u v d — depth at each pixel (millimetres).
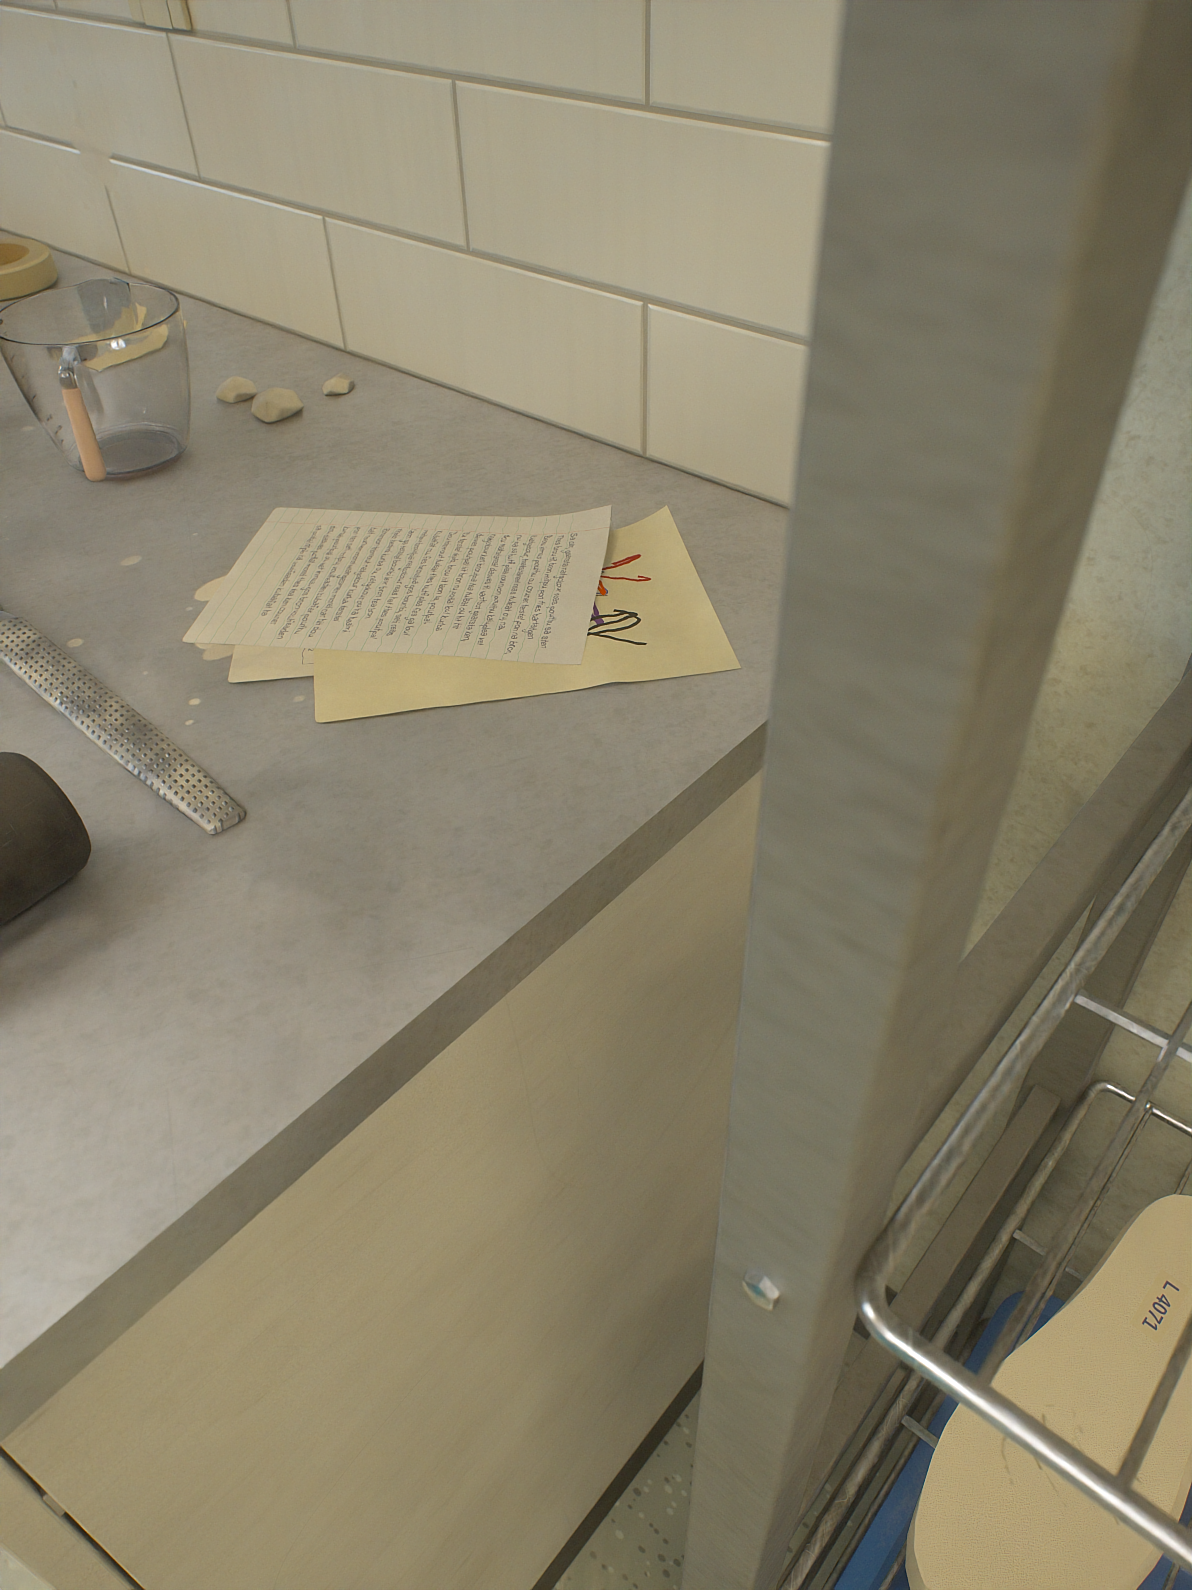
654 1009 637
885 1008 215
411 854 474
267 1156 378
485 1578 854
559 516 681
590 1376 842
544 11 626
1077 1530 533
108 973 429
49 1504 404
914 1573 528
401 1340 565
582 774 511
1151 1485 547
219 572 646
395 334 846
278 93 793
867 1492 1098
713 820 590
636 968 594
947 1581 518
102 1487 420
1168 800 591
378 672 569
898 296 141
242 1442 486
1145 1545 529
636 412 734
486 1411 702
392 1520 658
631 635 592
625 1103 663
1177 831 423
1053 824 715
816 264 146
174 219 951
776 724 194
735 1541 447
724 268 637
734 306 646
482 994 442
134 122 917
